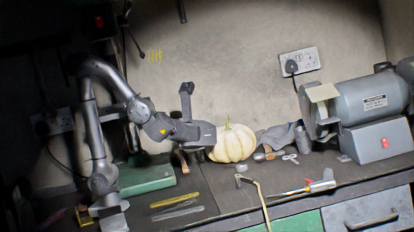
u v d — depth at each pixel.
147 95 2.370
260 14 2.376
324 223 1.752
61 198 2.199
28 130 2.333
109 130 2.372
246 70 2.403
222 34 2.368
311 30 2.411
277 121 2.451
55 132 2.303
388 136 1.821
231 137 2.091
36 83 2.310
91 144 1.869
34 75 2.304
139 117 1.813
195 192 1.907
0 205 1.538
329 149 2.036
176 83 2.376
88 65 1.800
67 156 2.368
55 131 2.302
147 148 2.402
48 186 2.289
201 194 1.888
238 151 2.090
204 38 2.362
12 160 2.344
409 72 1.850
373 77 1.839
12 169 2.349
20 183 2.047
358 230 1.768
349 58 2.448
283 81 2.428
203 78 2.387
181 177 2.112
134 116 1.815
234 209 1.699
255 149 2.242
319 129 1.834
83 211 1.993
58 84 2.321
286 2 2.381
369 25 2.437
